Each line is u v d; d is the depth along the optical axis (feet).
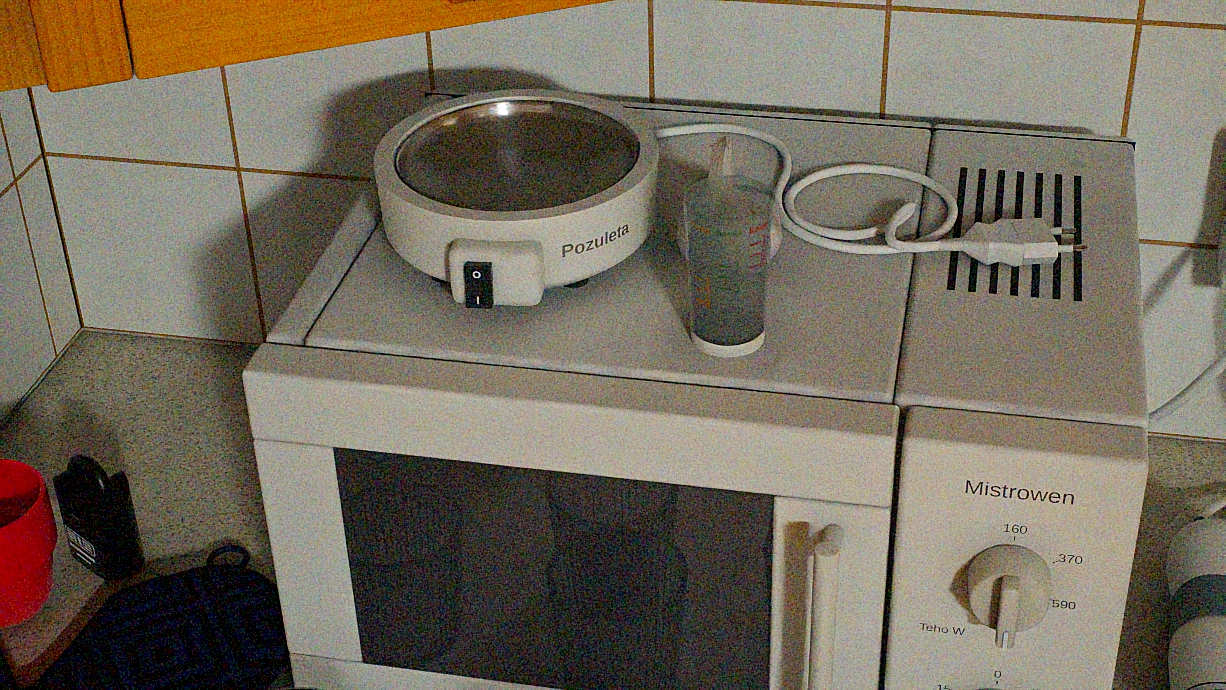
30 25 2.373
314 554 3.229
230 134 4.306
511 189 3.276
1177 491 4.044
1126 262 3.243
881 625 3.050
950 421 2.867
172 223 4.483
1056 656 3.002
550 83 4.052
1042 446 2.806
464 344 3.076
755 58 3.916
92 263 4.604
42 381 4.527
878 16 3.806
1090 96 3.805
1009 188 3.481
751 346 3.026
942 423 2.863
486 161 3.370
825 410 2.900
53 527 3.718
